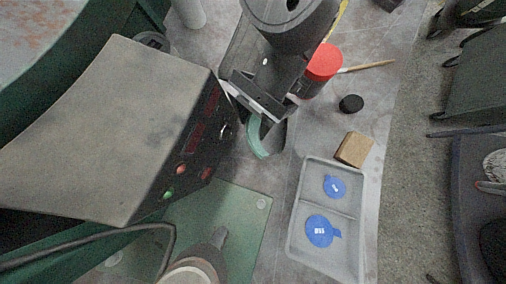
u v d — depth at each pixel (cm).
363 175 26.7
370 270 25.4
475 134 101.9
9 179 12.6
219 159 28.4
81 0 18.3
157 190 13.4
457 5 128.8
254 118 31.0
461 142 102.8
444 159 116.0
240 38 35.9
